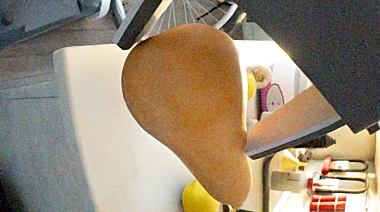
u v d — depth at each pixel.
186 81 0.105
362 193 0.786
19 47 0.864
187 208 0.345
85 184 0.249
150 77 0.108
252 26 2.500
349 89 0.073
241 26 2.547
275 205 0.743
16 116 0.424
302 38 0.070
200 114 0.110
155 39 0.116
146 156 0.316
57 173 0.342
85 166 0.245
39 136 0.359
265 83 0.534
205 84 0.107
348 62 0.068
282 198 0.789
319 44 0.069
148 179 0.316
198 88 0.106
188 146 0.121
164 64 0.107
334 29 0.065
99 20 1.192
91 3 0.917
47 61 0.969
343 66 0.070
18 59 0.861
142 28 0.107
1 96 0.482
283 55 0.844
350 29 0.063
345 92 0.075
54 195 0.375
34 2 0.742
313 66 0.074
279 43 0.073
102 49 0.268
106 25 1.227
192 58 0.108
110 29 1.248
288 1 0.065
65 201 0.349
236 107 0.120
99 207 0.252
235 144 0.130
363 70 0.068
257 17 0.071
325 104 0.105
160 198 0.332
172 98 0.106
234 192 0.143
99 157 0.259
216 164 0.130
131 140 0.297
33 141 0.383
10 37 0.676
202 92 0.107
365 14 0.060
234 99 0.117
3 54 0.808
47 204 0.416
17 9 0.675
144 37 1.156
